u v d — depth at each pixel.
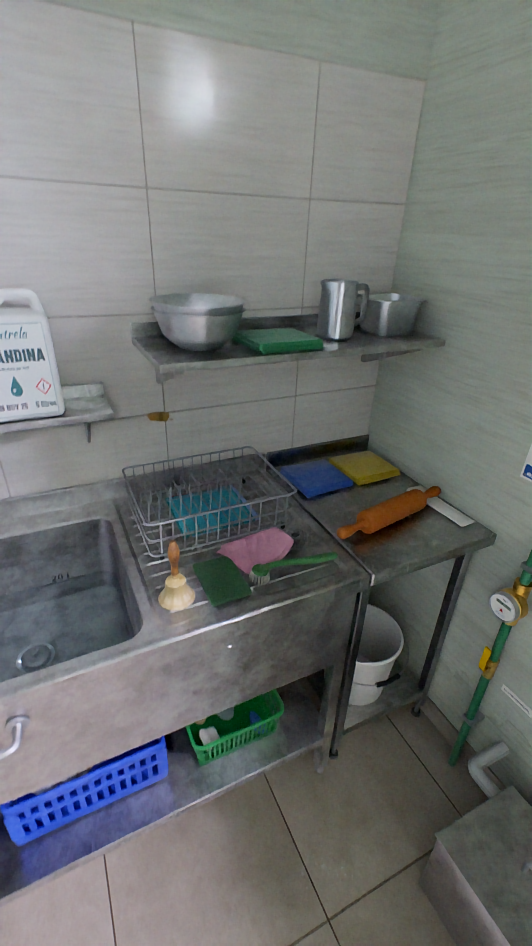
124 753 1.386
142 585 1.070
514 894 1.096
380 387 1.651
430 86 1.252
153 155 1.066
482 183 1.164
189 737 1.329
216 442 1.488
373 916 1.253
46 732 0.902
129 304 1.186
